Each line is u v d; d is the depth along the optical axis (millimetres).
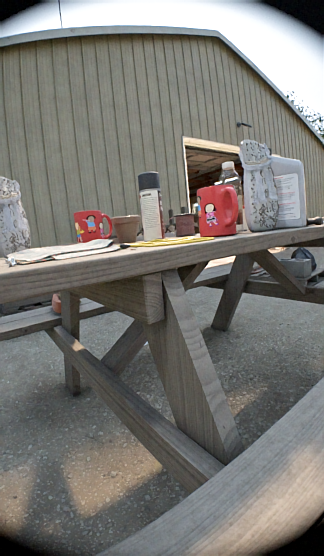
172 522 272
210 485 317
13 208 777
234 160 7434
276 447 363
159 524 271
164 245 489
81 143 3574
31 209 3292
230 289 1801
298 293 1408
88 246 510
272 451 357
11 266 375
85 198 3686
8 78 2932
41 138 3265
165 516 281
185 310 444
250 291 1711
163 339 476
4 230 737
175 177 4562
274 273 1280
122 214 4036
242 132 5506
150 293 430
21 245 803
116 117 3811
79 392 1306
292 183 754
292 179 751
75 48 3351
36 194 3309
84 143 3599
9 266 375
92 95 3583
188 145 4917
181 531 259
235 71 5264
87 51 3452
